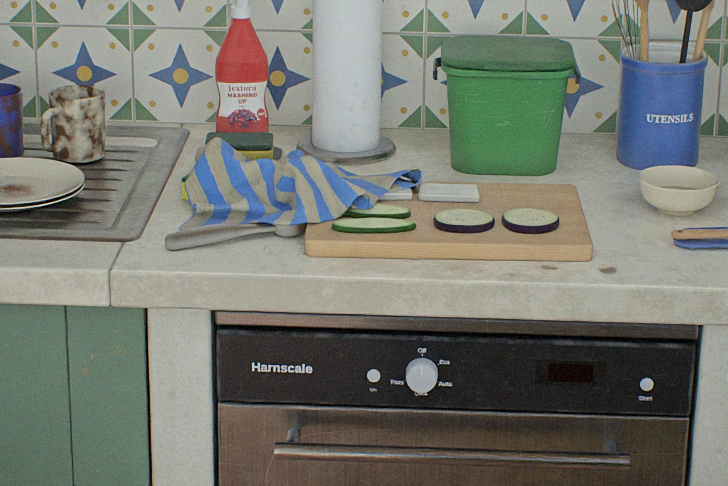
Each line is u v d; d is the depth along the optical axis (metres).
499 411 2.376
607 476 2.397
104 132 2.728
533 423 2.377
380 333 2.348
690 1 2.621
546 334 2.338
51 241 2.397
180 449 2.416
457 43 2.694
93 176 2.663
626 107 2.699
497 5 2.816
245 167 2.489
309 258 2.352
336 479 2.418
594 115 2.867
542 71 2.606
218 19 2.844
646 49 2.654
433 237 2.365
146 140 2.816
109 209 2.530
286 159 2.600
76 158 2.707
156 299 2.314
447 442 2.392
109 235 2.414
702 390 2.352
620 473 2.395
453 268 2.325
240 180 2.491
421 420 2.383
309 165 2.466
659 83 2.654
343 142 2.724
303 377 2.366
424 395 2.367
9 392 2.395
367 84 2.705
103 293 2.314
